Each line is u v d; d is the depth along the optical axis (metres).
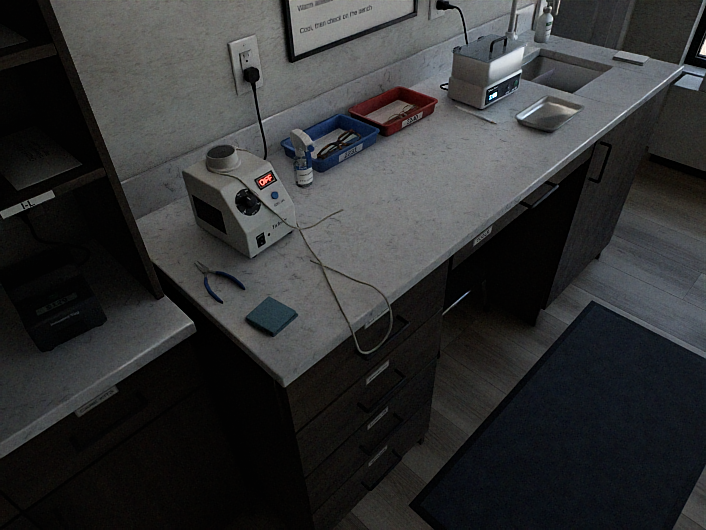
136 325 0.961
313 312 0.970
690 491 1.581
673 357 1.954
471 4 1.761
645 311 2.138
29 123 0.933
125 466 1.041
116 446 1.002
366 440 1.311
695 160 2.800
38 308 0.896
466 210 1.193
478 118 1.532
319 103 1.455
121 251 1.023
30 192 0.760
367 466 1.404
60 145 0.866
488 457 1.684
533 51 1.920
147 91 1.098
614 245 2.455
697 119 2.695
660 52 2.858
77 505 0.994
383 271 1.048
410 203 1.221
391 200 1.233
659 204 2.685
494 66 1.490
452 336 2.075
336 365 1.017
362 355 1.031
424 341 1.285
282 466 1.197
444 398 1.862
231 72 1.221
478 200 1.221
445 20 1.701
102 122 1.060
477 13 1.809
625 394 1.841
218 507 1.373
